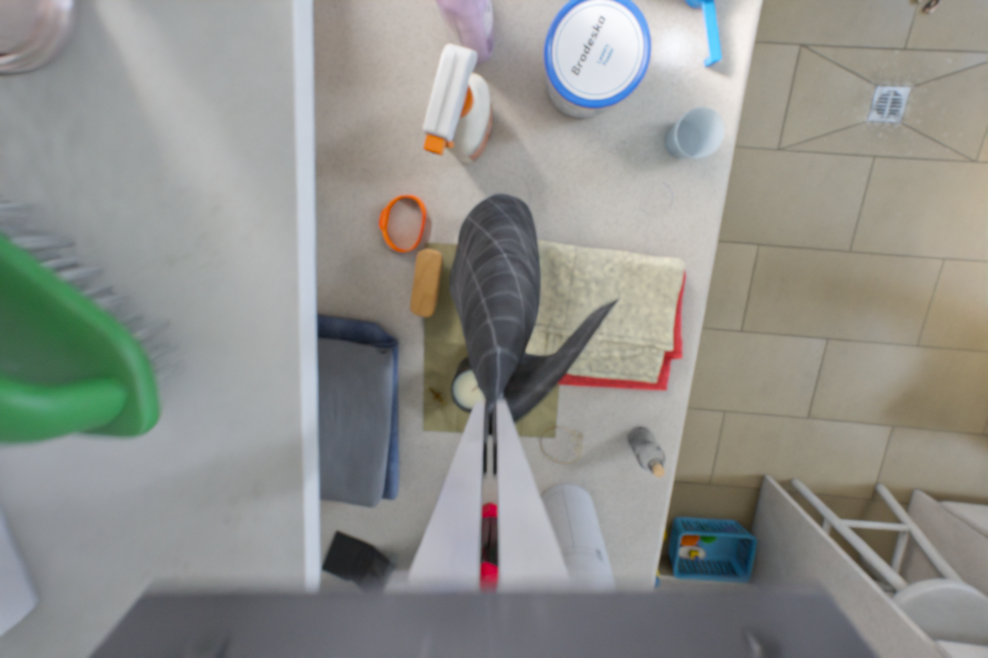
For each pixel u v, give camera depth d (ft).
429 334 2.244
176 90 0.672
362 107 2.022
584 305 2.078
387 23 1.943
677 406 2.286
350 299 2.221
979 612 4.193
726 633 0.274
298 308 0.740
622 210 2.083
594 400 2.294
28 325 0.628
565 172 2.054
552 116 2.003
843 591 4.246
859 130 4.676
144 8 0.649
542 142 2.029
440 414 2.338
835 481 5.565
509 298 1.025
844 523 4.991
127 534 0.849
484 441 0.590
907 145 4.694
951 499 5.560
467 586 0.302
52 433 0.581
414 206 2.111
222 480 0.817
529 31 1.931
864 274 4.998
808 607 0.291
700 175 2.036
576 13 1.607
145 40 0.658
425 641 0.266
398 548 2.532
